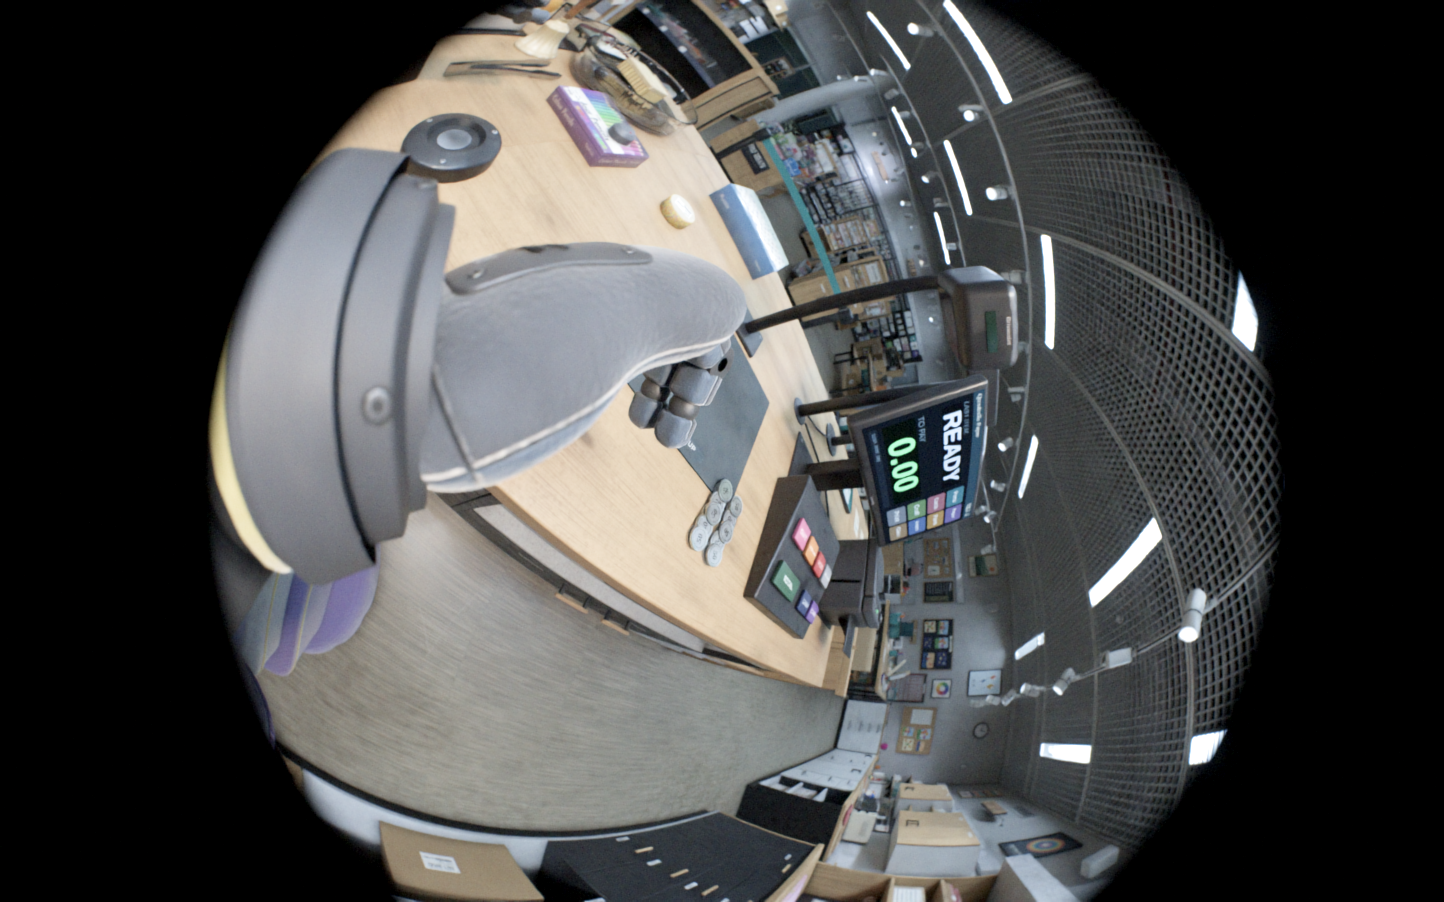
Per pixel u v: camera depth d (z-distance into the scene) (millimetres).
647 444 276
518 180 125
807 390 716
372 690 271
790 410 600
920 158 3498
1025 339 3069
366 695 243
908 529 594
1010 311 162
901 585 5747
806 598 493
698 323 58
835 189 5775
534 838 424
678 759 1308
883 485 502
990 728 3276
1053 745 1492
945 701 4165
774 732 2332
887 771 3732
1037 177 936
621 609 662
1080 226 823
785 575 426
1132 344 910
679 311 53
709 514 335
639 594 252
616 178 220
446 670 533
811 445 697
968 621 4965
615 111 161
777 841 1000
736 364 424
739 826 1150
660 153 278
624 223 241
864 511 6866
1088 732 971
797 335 703
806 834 1328
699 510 335
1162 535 734
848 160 4869
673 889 430
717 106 789
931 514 558
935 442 430
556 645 919
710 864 672
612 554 232
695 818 1144
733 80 563
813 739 3303
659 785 1139
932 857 755
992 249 2918
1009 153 1036
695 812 1290
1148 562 882
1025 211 1524
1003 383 4519
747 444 432
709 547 332
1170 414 596
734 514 376
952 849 730
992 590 5053
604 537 227
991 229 2583
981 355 204
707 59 491
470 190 92
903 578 6113
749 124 1722
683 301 53
